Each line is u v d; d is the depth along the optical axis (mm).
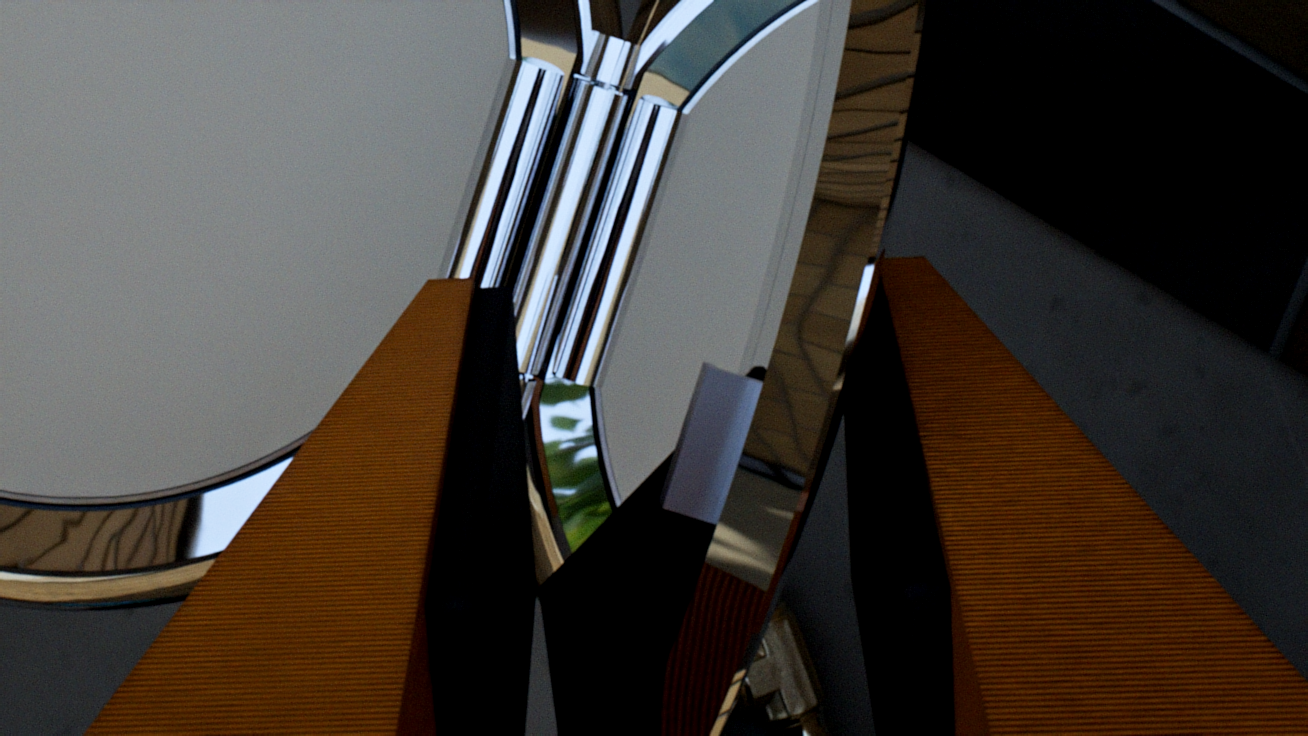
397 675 93
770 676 390
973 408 111
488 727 103
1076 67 762
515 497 124
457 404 118
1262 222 727
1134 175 817
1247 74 708
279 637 97
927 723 100
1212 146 765
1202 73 722
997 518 101
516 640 120
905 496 105
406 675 94
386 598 99
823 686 402
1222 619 92
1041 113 809
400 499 107
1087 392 421
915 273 126
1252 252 723
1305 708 86
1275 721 86
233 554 104
